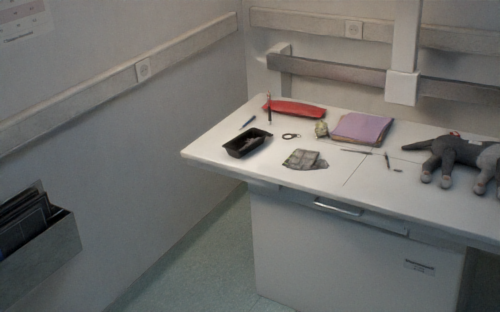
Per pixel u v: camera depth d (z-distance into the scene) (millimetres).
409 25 2267
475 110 2502
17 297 1845
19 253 1812
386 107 2739
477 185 1917
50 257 1934
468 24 2351
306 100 2980
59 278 2201
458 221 1796
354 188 2001
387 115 2756
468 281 2266
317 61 2664
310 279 2393
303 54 2861
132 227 2531
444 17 2392
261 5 2865
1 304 1794
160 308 2611
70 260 2233
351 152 2229
